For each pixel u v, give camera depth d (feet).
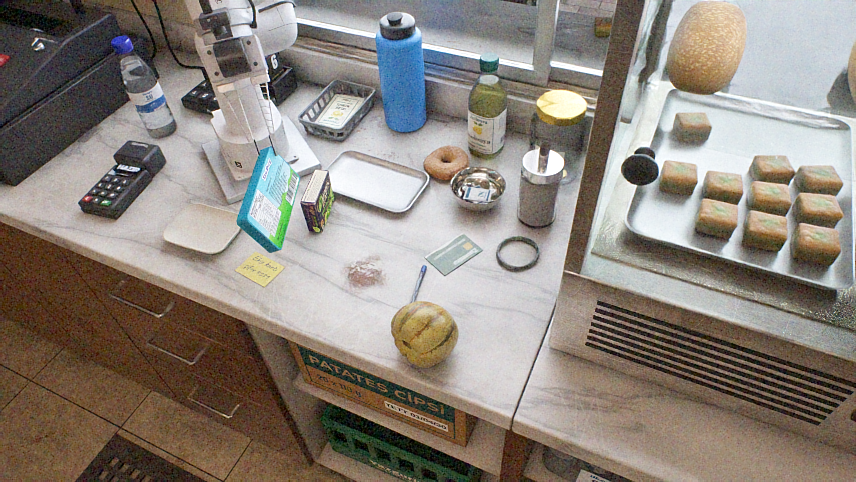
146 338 4.522
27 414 6.010
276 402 4.235
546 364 2.760
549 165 3.086
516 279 3.106
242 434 5.762
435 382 2.723
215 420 5.484
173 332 4.113
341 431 4.725
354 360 2.879
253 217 2.622
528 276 3.116
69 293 4.566
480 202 3.435
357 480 5.053
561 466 3.602
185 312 3.706
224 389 4.587
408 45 3.497
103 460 5.623
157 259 3.317
